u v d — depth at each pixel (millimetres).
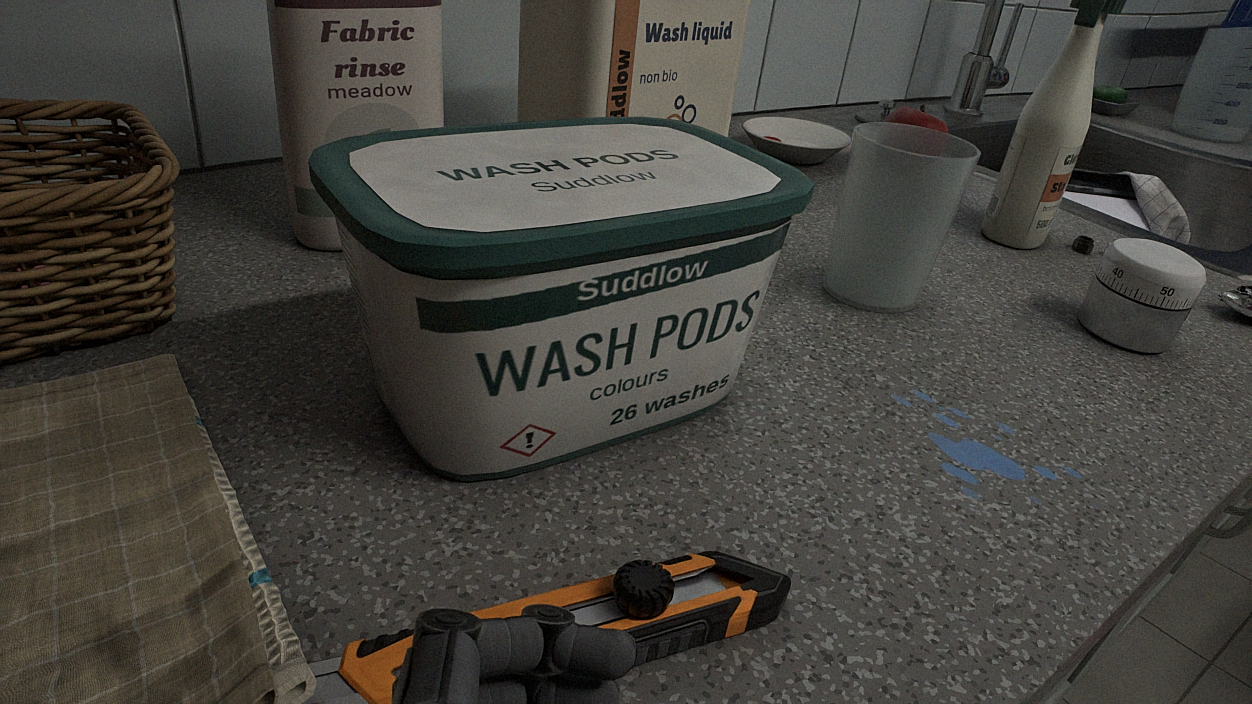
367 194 261
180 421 306
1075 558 300
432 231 235
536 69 500
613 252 266
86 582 233
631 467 323
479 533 282
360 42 410
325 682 211
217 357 363
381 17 408
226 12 529
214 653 209
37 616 221
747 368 403
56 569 236
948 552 298
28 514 255
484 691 156
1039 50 1214
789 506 312
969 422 379
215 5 523
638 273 278
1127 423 392
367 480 301
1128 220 938
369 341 316
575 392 298
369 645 222
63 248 320
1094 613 275
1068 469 352
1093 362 447
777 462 336
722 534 294
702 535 293
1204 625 1445
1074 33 531
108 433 296
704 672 241
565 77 481
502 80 691
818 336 441
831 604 270
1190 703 1288
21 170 410
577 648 157
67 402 309
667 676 238
